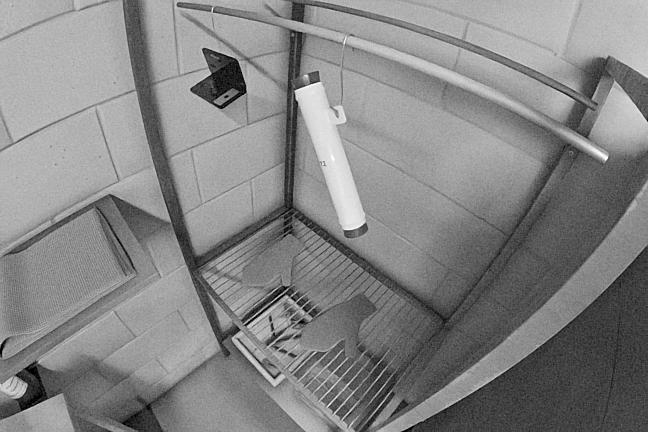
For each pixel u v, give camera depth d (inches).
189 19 22.90
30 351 13.85
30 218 19.77
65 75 17.29
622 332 11.03
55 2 13.52
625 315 11.61
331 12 27.93
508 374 23.97
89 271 18.86
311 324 33.74
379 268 41.71
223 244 41.22
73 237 20.75
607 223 5.23
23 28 12.59
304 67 34.05
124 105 22.75
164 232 33.76
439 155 27.86
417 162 29.93
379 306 46.02
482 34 19.92
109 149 23.76
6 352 12.73
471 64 21.75
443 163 27.95
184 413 48.62
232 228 43.24
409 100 27.31
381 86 28.60
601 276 5.40
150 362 43.06
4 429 15.59
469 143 25.16
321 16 28.94
